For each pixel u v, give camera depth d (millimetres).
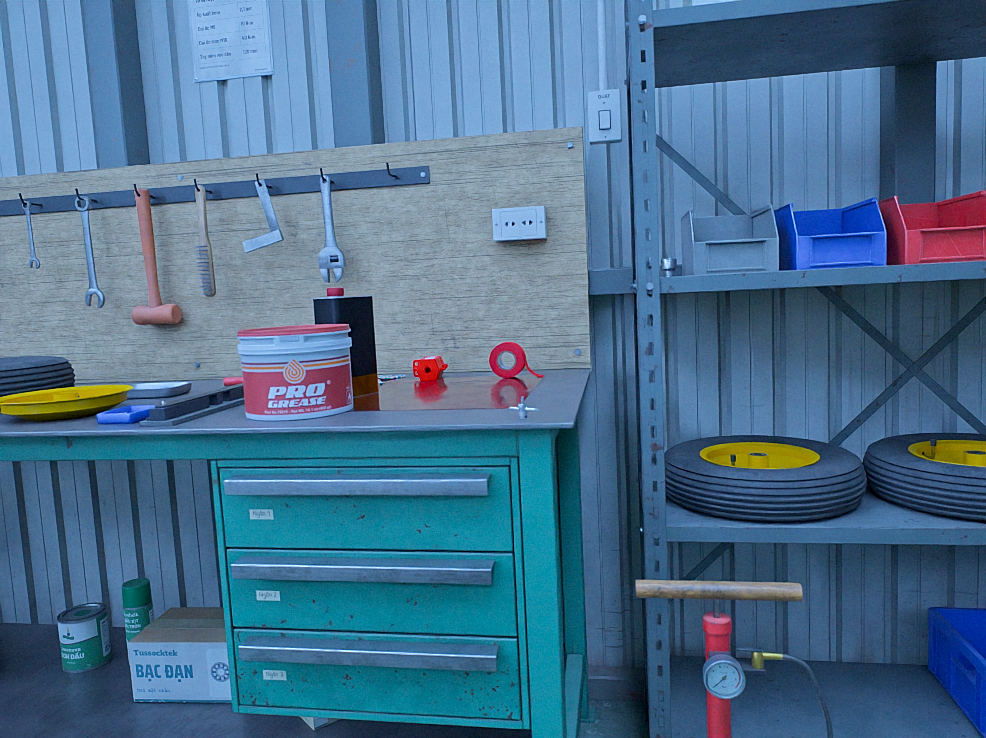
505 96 1782
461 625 1115
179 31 1890
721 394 1771
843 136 1647
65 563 2136
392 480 1073
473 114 1783
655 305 1269
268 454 1141
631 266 1758
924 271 1192
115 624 2116
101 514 2105
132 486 2067
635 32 1227
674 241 1737
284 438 1133
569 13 1719
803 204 1677
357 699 1159
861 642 1761
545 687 1098
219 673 1568
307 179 1743
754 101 1671
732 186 1699
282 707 1188
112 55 1821
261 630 1177
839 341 1701
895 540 1245
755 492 1280
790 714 1474
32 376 1457
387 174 1708
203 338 1838
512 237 1641
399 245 1726
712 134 1694
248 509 1156
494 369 1563
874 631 1751
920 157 1533
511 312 1697
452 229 1700
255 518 1155
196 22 1878
